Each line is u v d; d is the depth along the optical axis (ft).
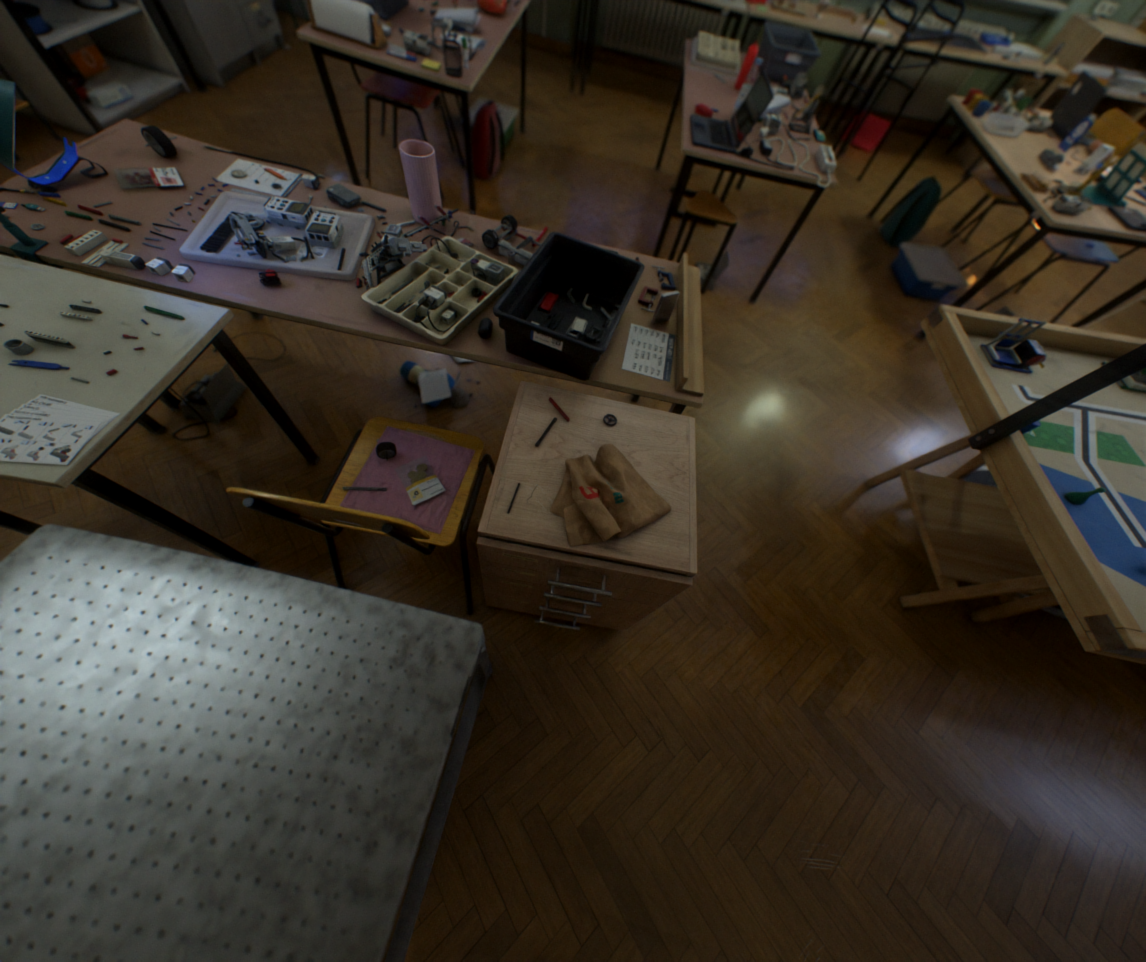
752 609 5.401
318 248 4.161
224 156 4.722
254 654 2.190
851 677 5.147
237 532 4.963
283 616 2.295
